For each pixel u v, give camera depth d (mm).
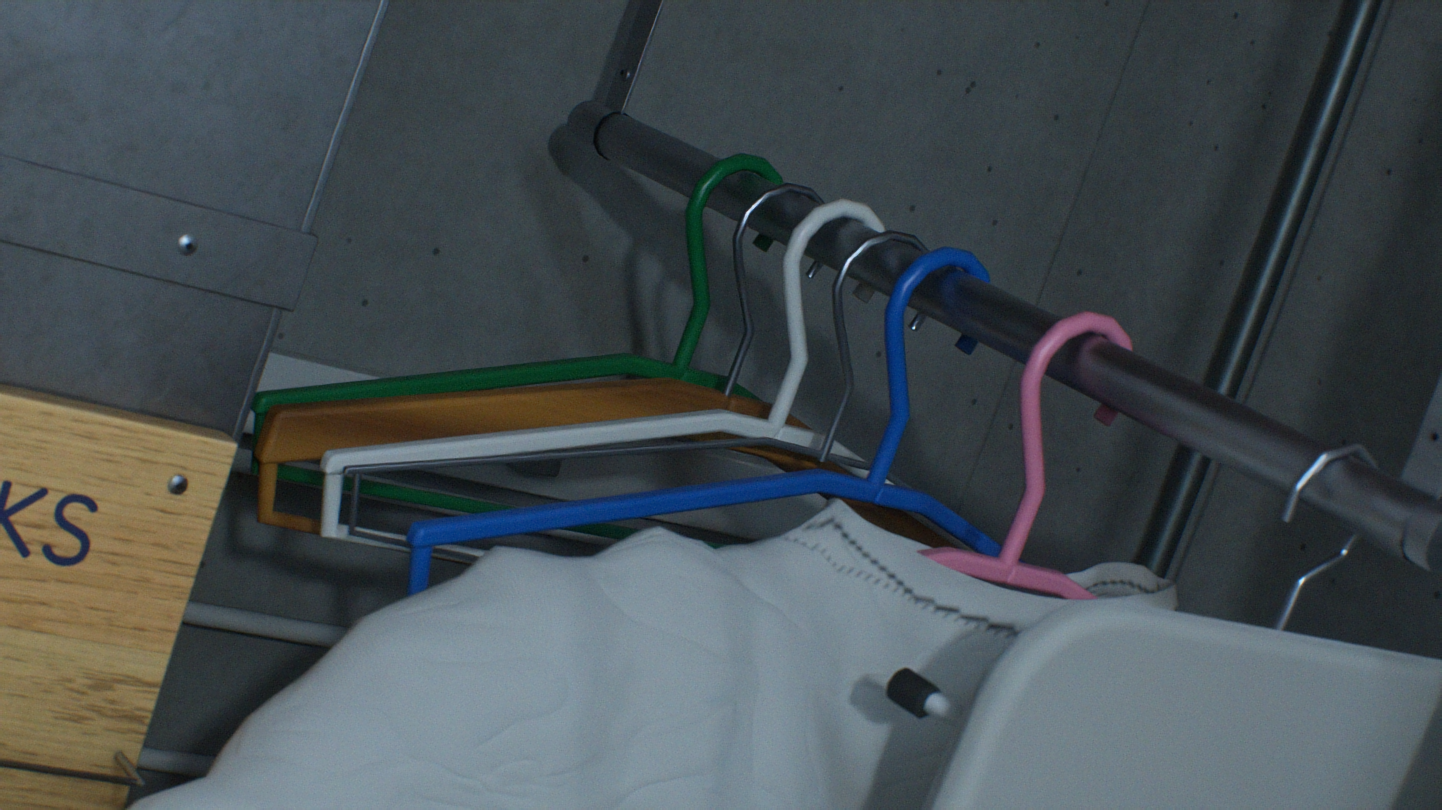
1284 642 875
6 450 908
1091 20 1573
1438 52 1403
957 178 1557
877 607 950
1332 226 1444
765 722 922
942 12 1511
